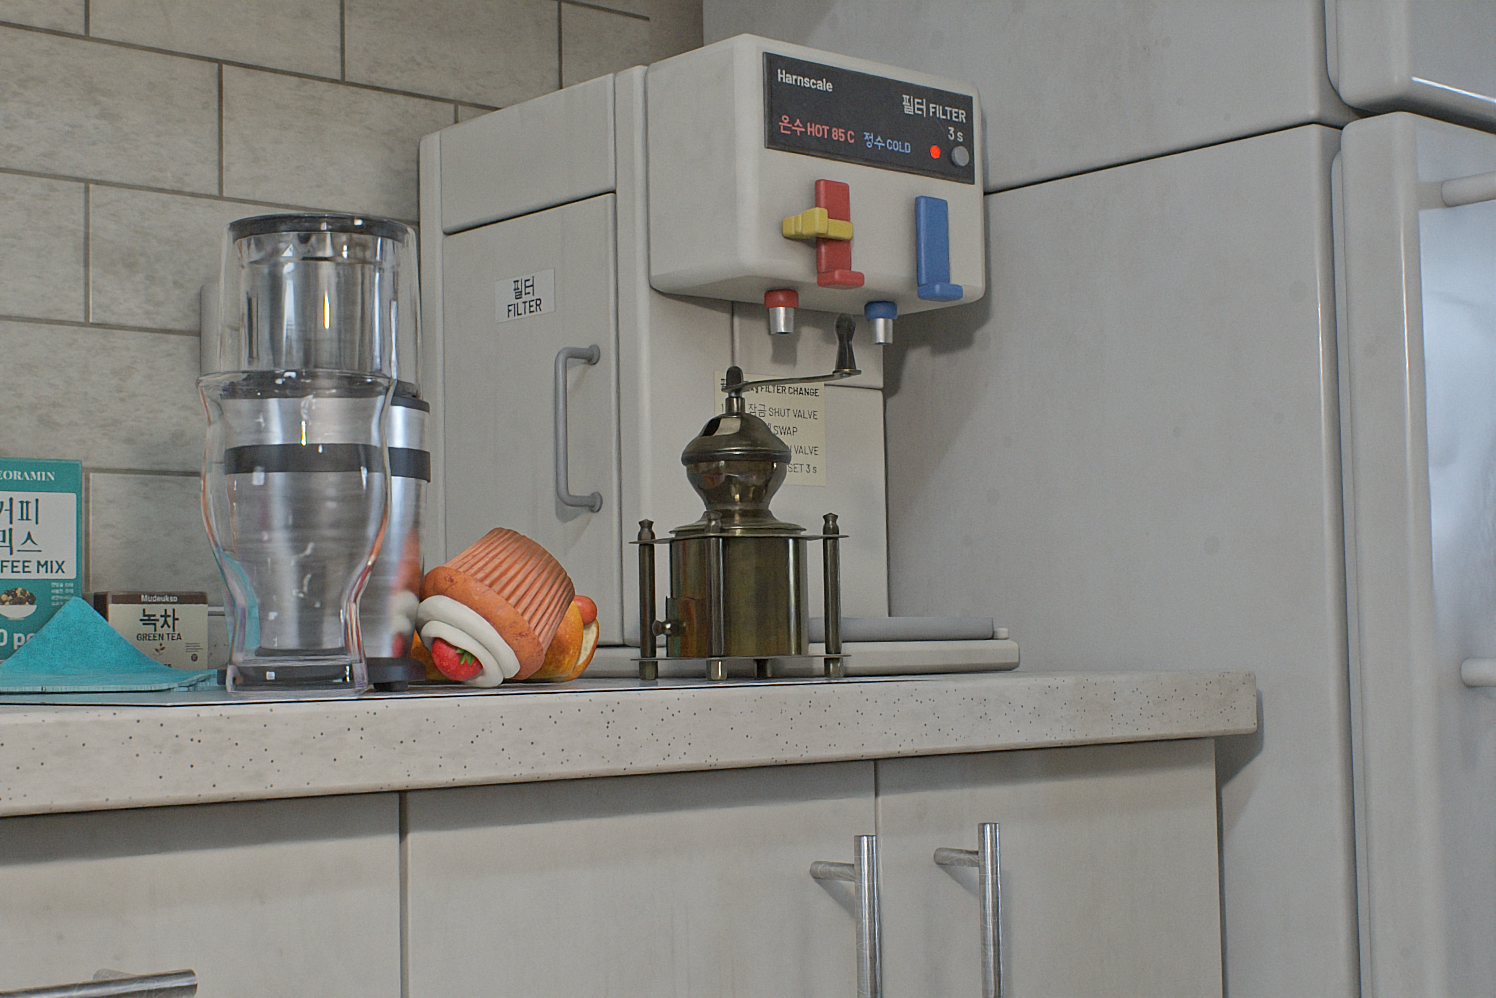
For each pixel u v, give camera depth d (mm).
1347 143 1405
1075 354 1564
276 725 951
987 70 1634
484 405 1604
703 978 1139
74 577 1436
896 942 1230
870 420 1605
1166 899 1386
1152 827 1381
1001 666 1498
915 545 1674
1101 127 1553
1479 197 1380
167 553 1561
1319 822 1406
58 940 916
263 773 945
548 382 1547
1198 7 1494
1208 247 1482
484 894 1054
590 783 1099
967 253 1529
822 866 1184
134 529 1546
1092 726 1299
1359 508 1392
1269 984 1430
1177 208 1502
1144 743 1381
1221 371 1471
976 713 1235
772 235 1411
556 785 1086
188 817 957
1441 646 1365
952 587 1645
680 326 1493
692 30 1925
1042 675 1335
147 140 1570
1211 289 1479
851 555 1585
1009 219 1614
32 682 1275
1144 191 1523
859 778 1219
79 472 1442
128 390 1549
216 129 1606
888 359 1701
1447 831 1357
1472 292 1413
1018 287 1605
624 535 1480
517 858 1068
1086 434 1555
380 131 1697
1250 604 1449
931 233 1489
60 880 918
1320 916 1403
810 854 1192
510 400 1580
